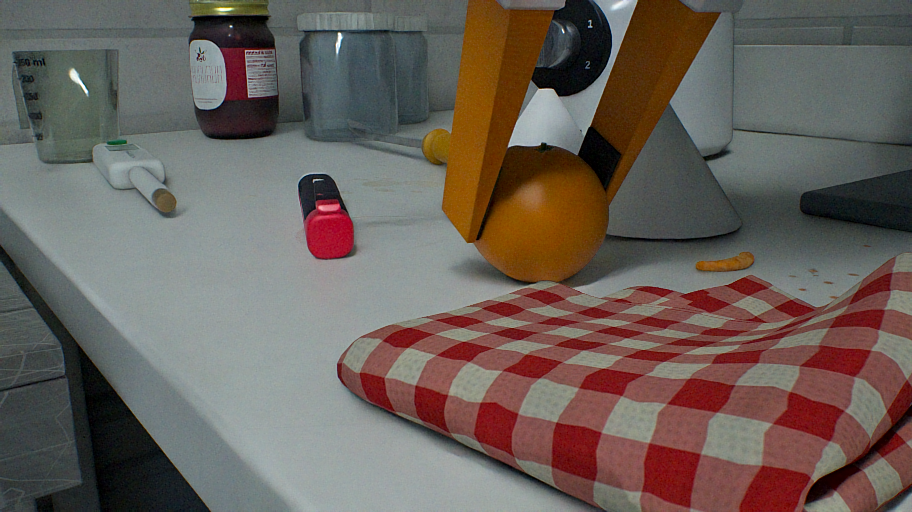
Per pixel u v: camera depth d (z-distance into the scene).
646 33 0.278
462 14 1.037
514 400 0.163
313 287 0.301
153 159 0.514
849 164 0.569
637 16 0.280
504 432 0.161
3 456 0.246
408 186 0.506
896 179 0.439
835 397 0.142
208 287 0.303
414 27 0.856
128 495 0.899
